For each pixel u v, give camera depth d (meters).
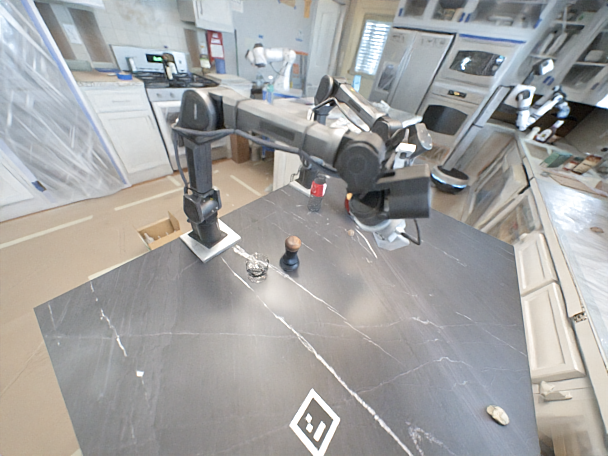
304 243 0.690
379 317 0.530
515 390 0.448
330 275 0.607
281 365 0.419
